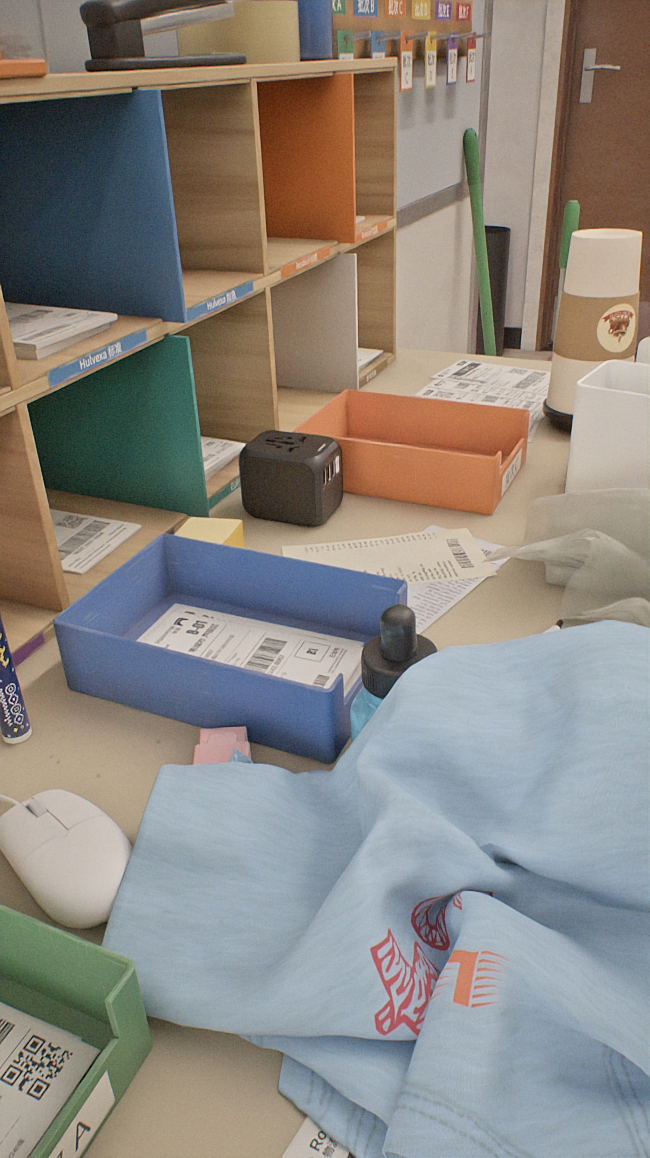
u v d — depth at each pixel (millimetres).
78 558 616
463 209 1766
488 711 365
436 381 953
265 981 307
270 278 723
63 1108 299
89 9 591
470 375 966
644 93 3104
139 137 544
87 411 670
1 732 477
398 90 1352
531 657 380
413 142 1447
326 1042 307
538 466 753
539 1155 275
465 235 1810
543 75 3117
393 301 989
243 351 757
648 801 322
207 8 660
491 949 292
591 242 731
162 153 542
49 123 565
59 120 561
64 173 578
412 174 1470
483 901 312
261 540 657
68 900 354
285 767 445
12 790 439
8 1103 299
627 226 3329
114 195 571
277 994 301
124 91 523
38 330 546
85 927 363
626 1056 286
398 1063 295
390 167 920
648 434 637
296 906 354
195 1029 326
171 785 384
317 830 393
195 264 736
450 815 355
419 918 339
